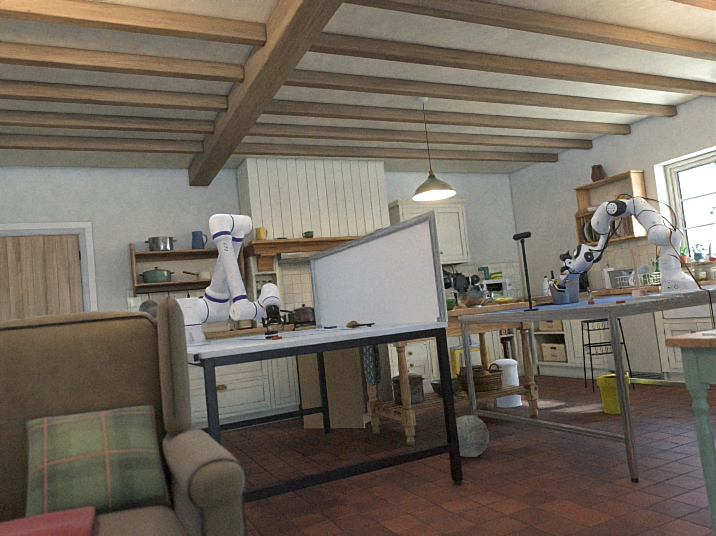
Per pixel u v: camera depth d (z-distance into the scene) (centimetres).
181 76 348.9
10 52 305.7
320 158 597.2
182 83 380.4
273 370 539.1
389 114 466.4
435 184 435.7
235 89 384.5
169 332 185.8
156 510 162.5
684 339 198.9
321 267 461.3
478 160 640.6
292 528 260.7
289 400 542.5
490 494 277.9
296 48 308.6
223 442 469.7
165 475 192.3
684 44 390.4
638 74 449.0
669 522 224.3
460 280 605.4
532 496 269.0
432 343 618.3
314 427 488.3
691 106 532.1
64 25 295.9
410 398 393.8
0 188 509.2
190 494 136.8
